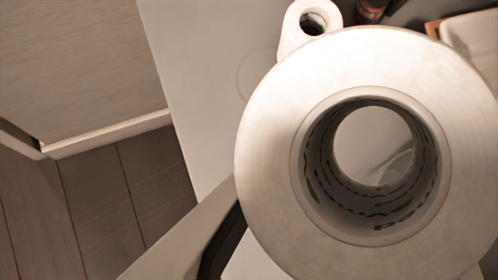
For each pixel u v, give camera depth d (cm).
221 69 50.4
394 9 49.9
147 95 116.6
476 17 46.7
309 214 9.3
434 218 9.0
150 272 8.7
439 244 9.0
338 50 9.2
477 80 8.8
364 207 12.3
